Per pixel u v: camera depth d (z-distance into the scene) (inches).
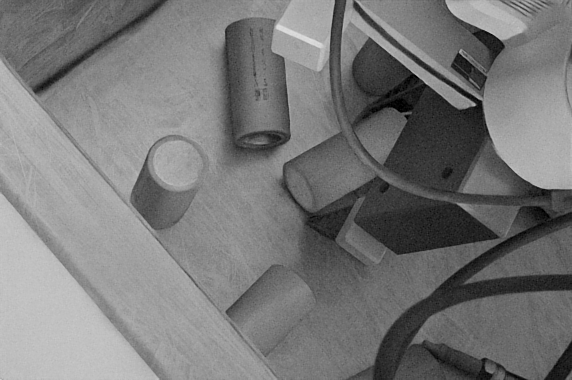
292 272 31.98
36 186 24.95
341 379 32.54
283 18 26.54
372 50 33.52
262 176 33.98
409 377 31.38
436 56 27.29
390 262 33.56
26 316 24.34
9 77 25.63
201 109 34.40
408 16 27.17
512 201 26.84
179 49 34.87
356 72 34.73
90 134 33.95
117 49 34.72
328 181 32.68
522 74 26.21
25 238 24.78
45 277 24.59
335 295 33.18
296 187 33.29
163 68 34.66
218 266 33.16
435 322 33.18
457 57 27.46
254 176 33.96
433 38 27.32
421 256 33.67
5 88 25.56
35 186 24.94
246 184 33.88
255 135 33.36
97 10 32.57
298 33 26.39
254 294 31.88
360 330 32.96
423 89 32.53
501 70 26.86
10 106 25.45
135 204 32.81
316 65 26.90
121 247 24.78
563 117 25.38
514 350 33.12
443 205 27.54
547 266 33.86
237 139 33.52
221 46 34.99
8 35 29.90
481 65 27.65
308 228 33.65
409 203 28.55
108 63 34.58
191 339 24.36
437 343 33.02
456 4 26.82
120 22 34.25
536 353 33.14
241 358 24.33
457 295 16.41
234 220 33.56
